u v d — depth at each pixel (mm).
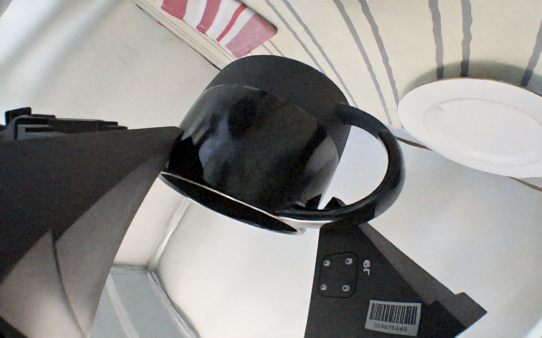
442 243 319
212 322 431
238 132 80
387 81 274
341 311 55
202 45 494
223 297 475
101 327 366
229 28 320
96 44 355
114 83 435
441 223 346
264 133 82
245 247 532
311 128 93
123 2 351
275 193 76
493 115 186
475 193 328
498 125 194
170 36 496
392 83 272
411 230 362
